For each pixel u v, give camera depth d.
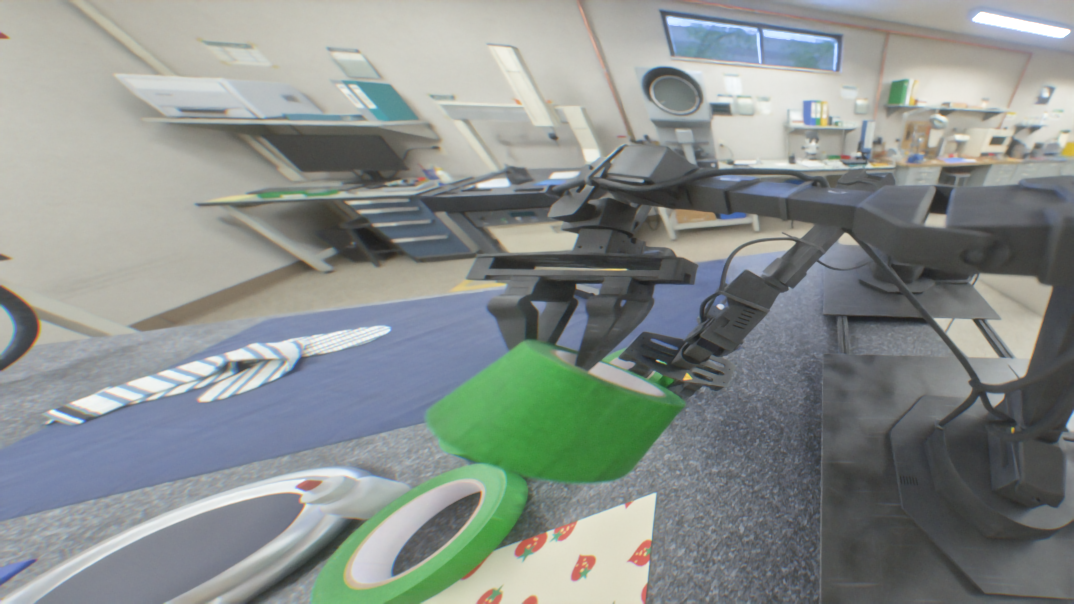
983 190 0.174
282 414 0.387
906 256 0.135
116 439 0.353
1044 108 4.141
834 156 3.322
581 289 0.620
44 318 0.975
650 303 0.240
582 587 0.257
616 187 0.195
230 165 1.854
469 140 2.078
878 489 0.315
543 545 0.280
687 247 2.651
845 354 0.491
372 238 2.201
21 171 1.286
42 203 1.312
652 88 2.101
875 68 3.007
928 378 0.451
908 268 0.664
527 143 2.439
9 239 1.237
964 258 0.127
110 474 0.320
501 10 1.950
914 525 0.288
